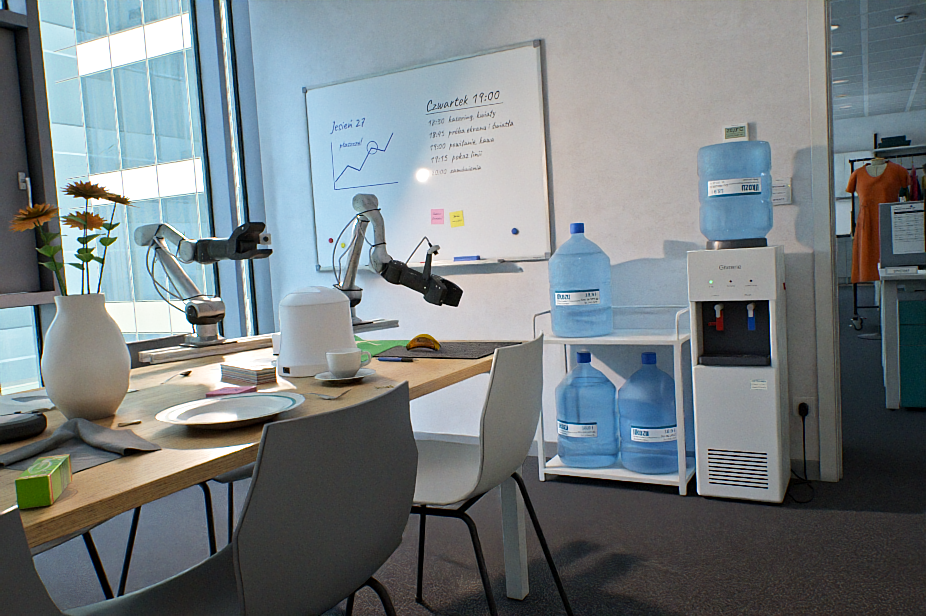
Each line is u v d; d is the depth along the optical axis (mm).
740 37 3000
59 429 1246
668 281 3228
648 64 3182
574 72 3339
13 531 711
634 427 3030
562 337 3168
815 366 2982
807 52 2891
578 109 3346
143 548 2729
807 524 2572
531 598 2160
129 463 1094
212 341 2317
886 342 4027
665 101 3163
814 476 3016
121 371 1440
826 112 2868
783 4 2915
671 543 2484
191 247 2314
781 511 2705
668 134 3169
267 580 1035
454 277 3730
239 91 4287
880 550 2333
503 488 2134
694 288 2806
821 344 2953
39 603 745
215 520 2979
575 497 2987
